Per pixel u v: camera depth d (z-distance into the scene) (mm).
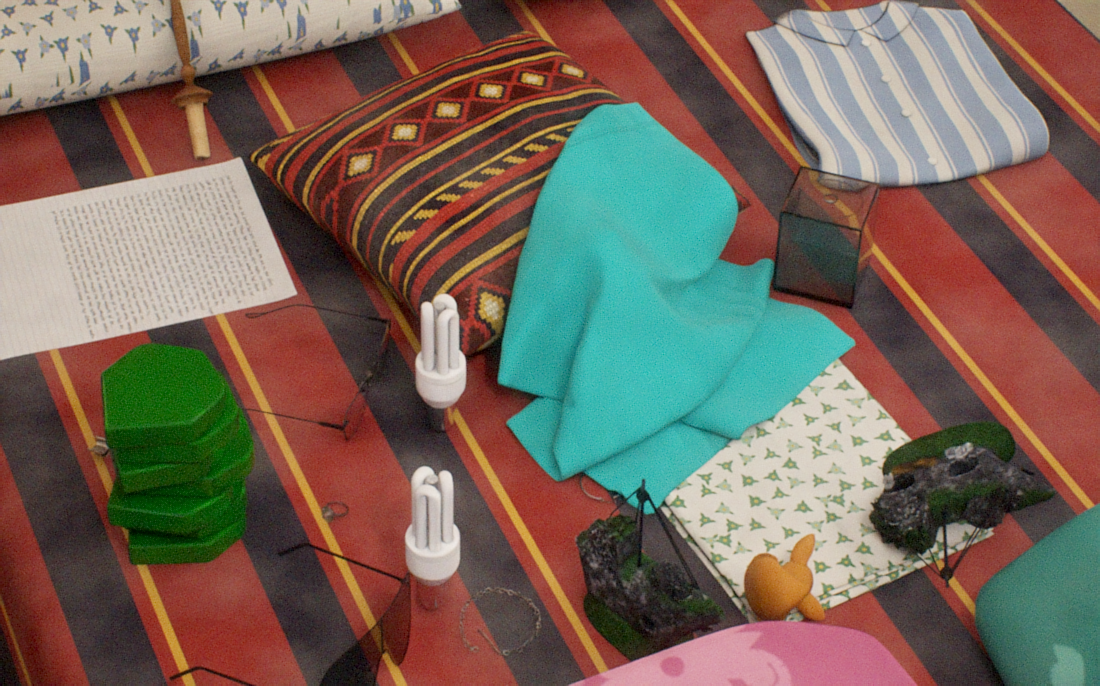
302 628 1881
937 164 2332
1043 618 1819
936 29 2509
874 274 2225
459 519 1974
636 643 1854
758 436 2049
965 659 1872
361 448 2035
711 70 2469
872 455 2035
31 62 2305
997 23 2541
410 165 2159
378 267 2137
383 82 2441
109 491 1990
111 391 1858
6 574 1977
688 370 2054
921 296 2202
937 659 1871
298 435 2046
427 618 1891
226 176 2316
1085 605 1808
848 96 2422
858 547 1950
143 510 1887
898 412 2084
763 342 2118
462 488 2002
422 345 2009
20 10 2324
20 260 2212
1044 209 2304
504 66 2291
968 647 1881
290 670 1848
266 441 2040
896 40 2499
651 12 2548
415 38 2502
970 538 1878
